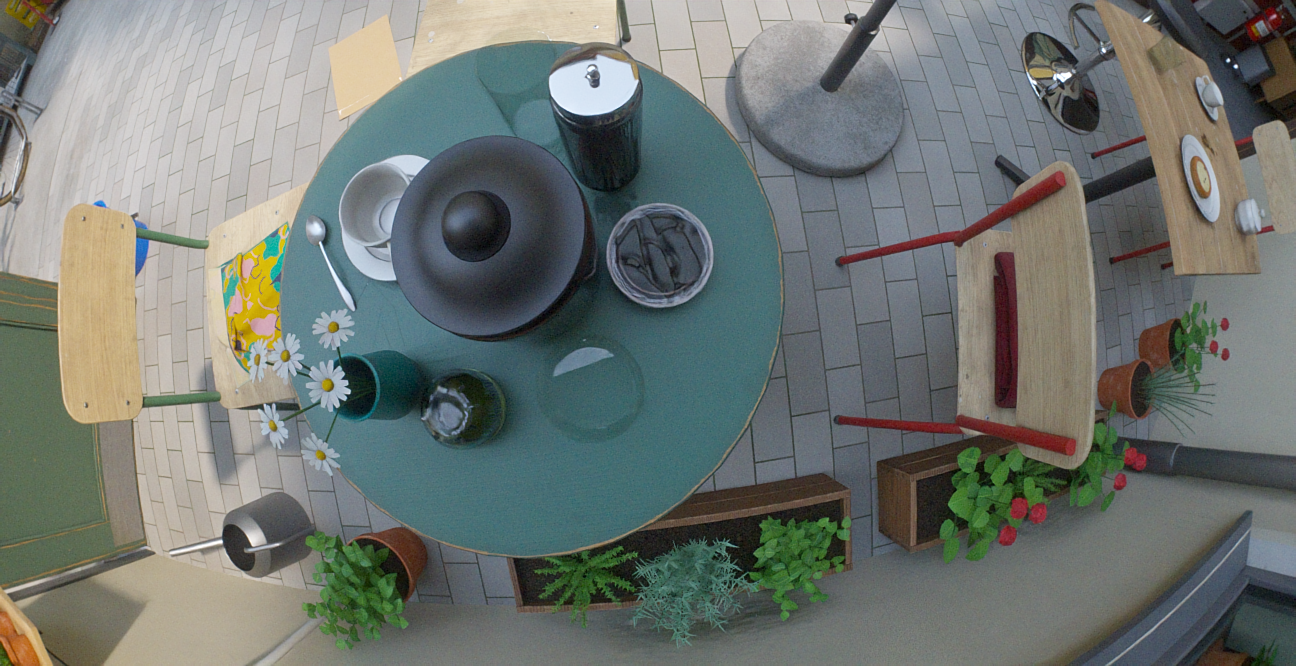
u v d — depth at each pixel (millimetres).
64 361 395
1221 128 621
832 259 1297
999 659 612
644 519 521
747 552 1050
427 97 553
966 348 821
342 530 1197
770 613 1036
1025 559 933
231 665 656
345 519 1200
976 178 1334
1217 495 692
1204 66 639
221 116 1286
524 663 896
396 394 441
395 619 870
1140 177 850
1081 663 454
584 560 1039
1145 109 603
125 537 1015
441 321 355
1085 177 1358
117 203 1246
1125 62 619
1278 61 1071
